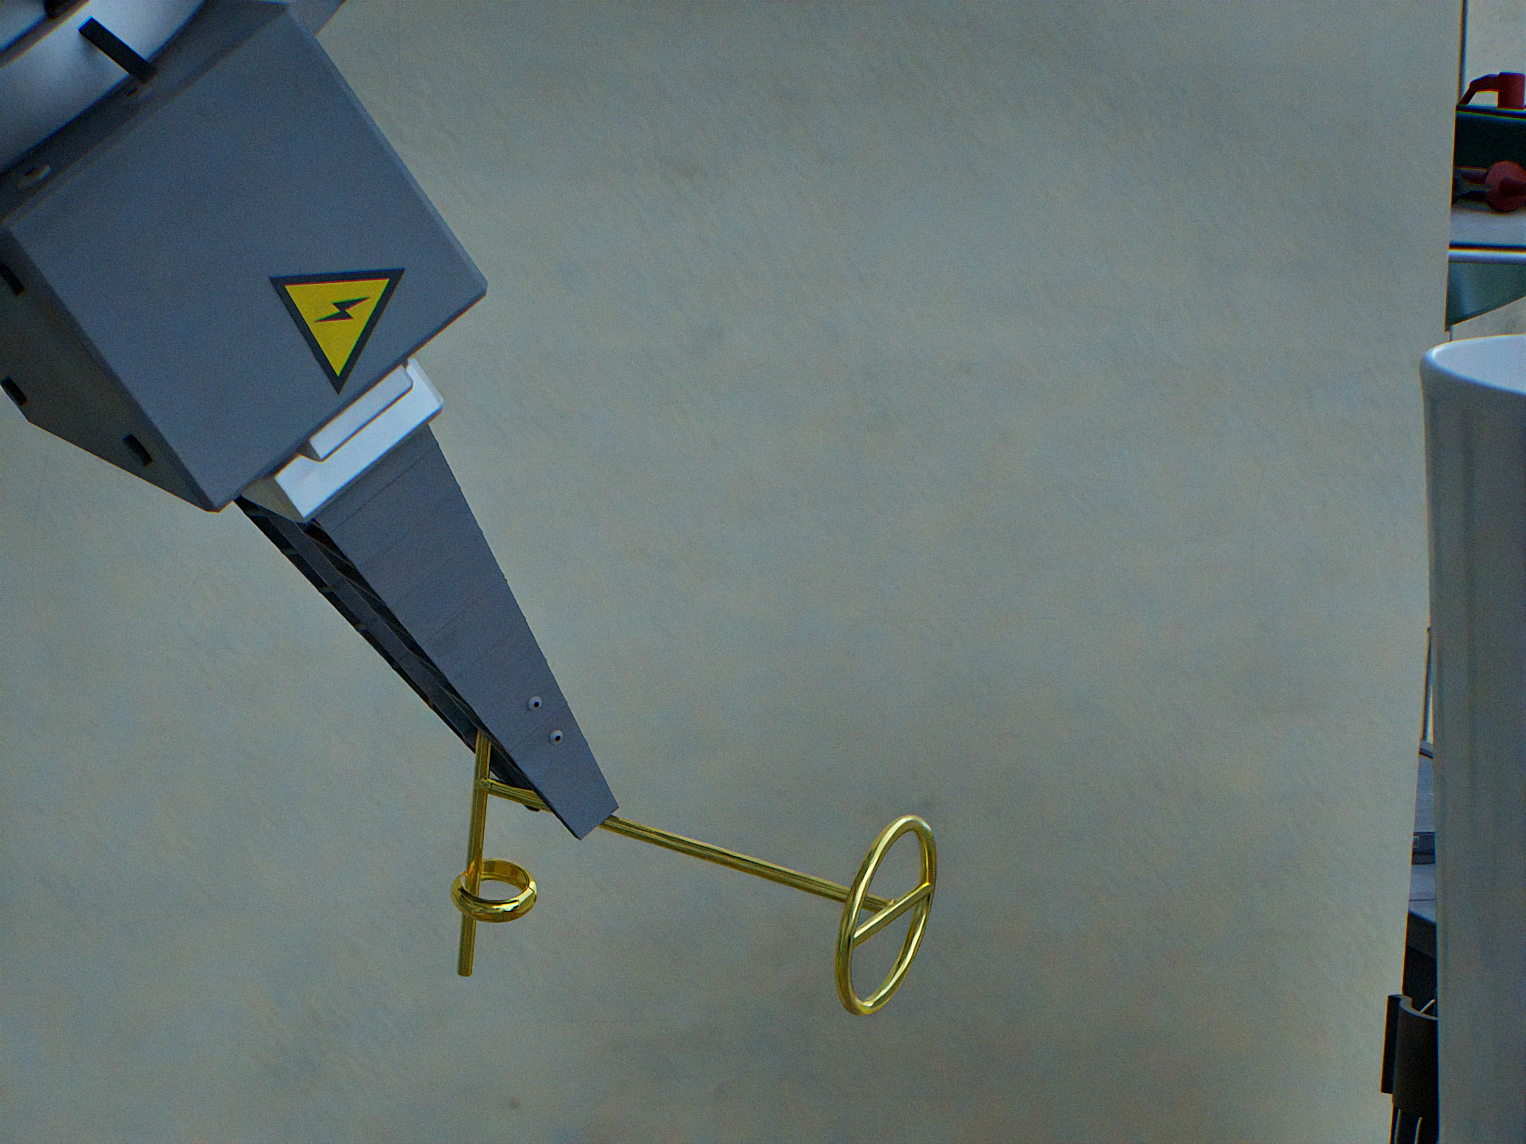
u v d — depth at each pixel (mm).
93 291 643
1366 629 1071
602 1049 1039
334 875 1005
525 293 979
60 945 989
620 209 980
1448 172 1042
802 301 1000
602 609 1007
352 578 720
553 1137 1042
